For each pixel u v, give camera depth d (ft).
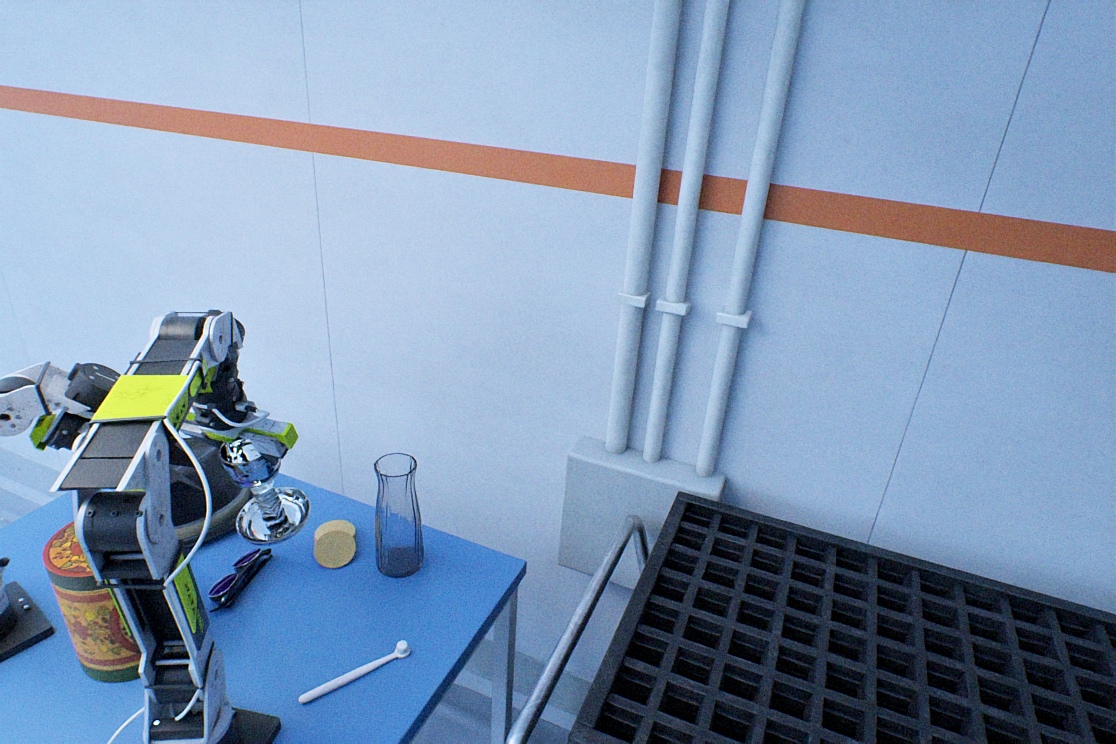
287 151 4.540
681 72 3.411
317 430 5.509
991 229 3.153
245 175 4.761
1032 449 3.464
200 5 4.354
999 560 3.757
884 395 3.650
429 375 4.824
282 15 4.153
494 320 4.430
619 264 3.945
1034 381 3.337
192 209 5.089
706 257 3.732
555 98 3.709
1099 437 3.322
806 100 3.245
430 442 5.074
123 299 5.824
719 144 3.476
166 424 2.198
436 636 3.455
